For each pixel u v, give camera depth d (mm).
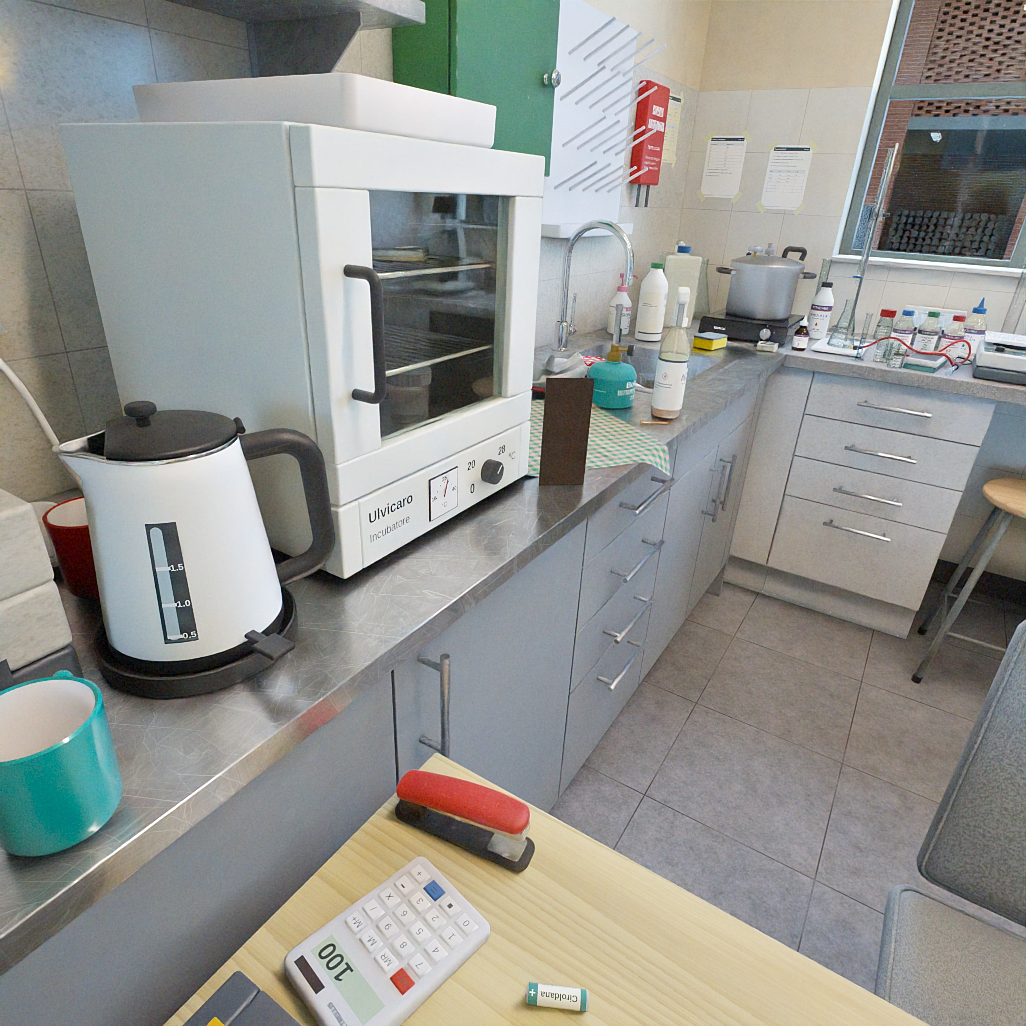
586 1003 519
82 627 664
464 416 858
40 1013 477
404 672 766
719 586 2449
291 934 568
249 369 702
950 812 893
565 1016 521
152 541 535
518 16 1271
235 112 686
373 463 731
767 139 2419
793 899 1402
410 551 834
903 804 1640
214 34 952
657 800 1617
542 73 1384
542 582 1034
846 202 2387
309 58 959
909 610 2237
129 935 527
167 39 902
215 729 550
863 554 2190
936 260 2395
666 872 1445
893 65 2269
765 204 2495
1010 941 874
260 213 612
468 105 741
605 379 1409
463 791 642
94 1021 521
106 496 527
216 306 694
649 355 2048
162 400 814
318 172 568
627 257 1737
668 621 1859
